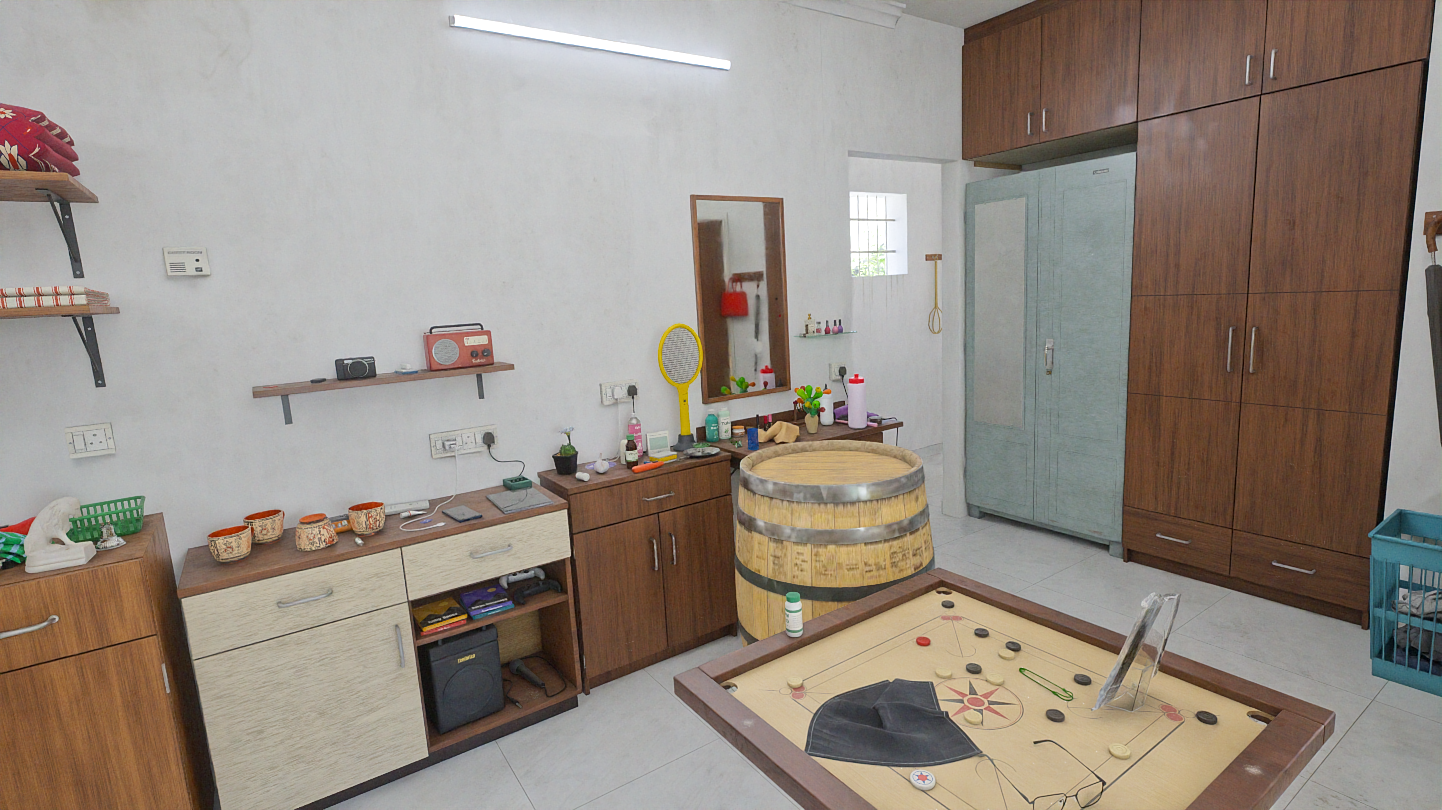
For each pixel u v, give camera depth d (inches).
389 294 90.86
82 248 73.68
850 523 79.21
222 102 79.09
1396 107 95.32
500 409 100.64
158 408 78.60
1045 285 141.38
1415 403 98.29
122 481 77.45
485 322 98.20
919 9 137.03
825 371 136.18
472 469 99.23
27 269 71.48
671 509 104.79
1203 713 49.30
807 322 132.27
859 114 134.49
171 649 71.61
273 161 82.36
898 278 208.84
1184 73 115.53
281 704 74.76
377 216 89.17
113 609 63.65
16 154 60.62
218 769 72.08
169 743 67.05
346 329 88.45
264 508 85.35
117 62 73.76
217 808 81.44
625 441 106.01
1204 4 111.94
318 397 87.44
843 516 79.18
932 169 212.56
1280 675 95.96
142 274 76.65
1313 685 93.31
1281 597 115.79
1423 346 96.84
